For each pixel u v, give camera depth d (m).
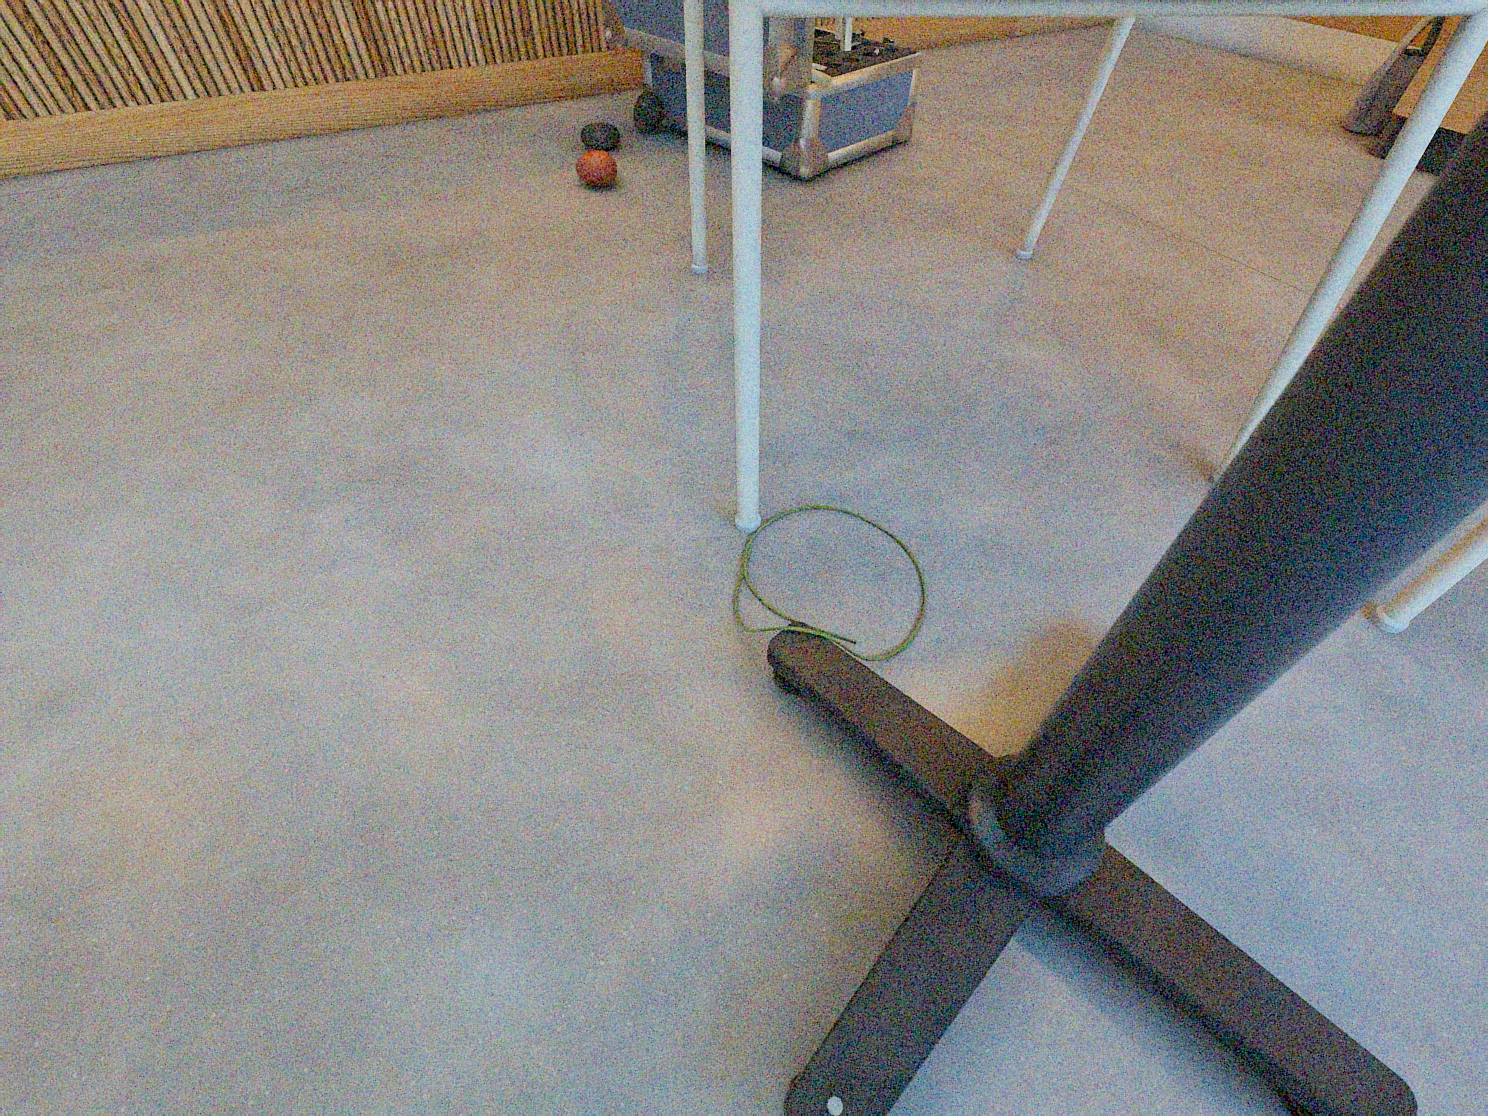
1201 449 0.799
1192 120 1.619
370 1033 0.410
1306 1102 0.372
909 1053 0.372
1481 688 0.590
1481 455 0.175
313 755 0.525
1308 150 1.499
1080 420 0.830
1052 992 0.433
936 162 1.395
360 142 1.391
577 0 1.499
